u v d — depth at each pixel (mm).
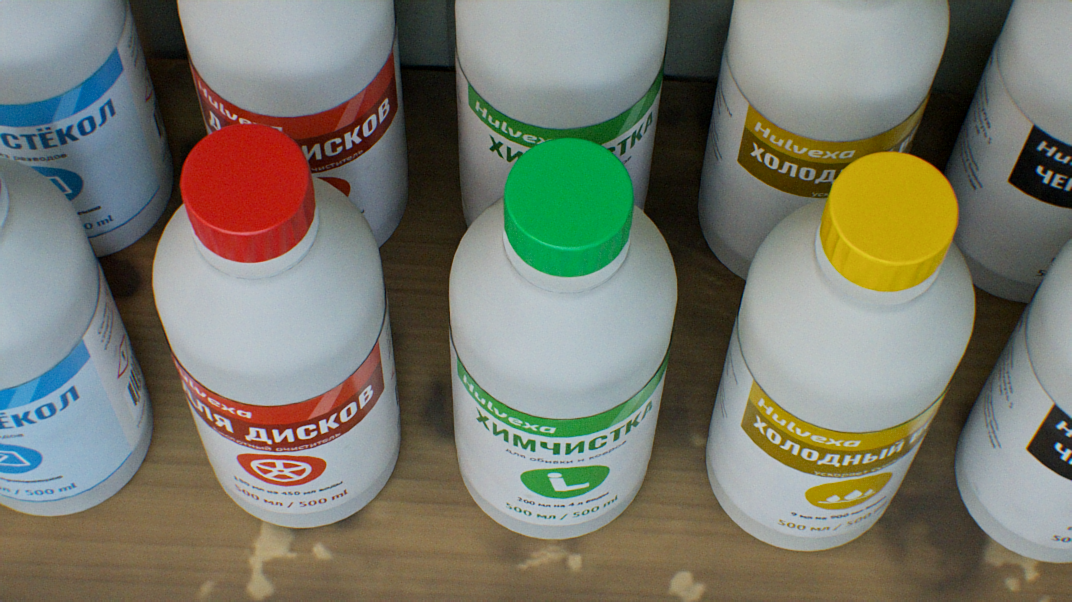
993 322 795
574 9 653
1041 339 646
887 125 689
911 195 589
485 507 752
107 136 731
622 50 666
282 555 754
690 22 814
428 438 773
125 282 798
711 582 752
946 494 766
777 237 638
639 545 757
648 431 704
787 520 726
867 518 735
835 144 692
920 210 587
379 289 644
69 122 710
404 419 776
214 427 685
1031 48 674
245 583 750
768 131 699
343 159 726
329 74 675
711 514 762
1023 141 705
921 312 613
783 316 625
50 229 632
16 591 748
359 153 729
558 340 617
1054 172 707
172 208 811
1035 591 752
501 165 725
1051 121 686
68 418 688
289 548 756
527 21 658
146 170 772
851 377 621
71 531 757
